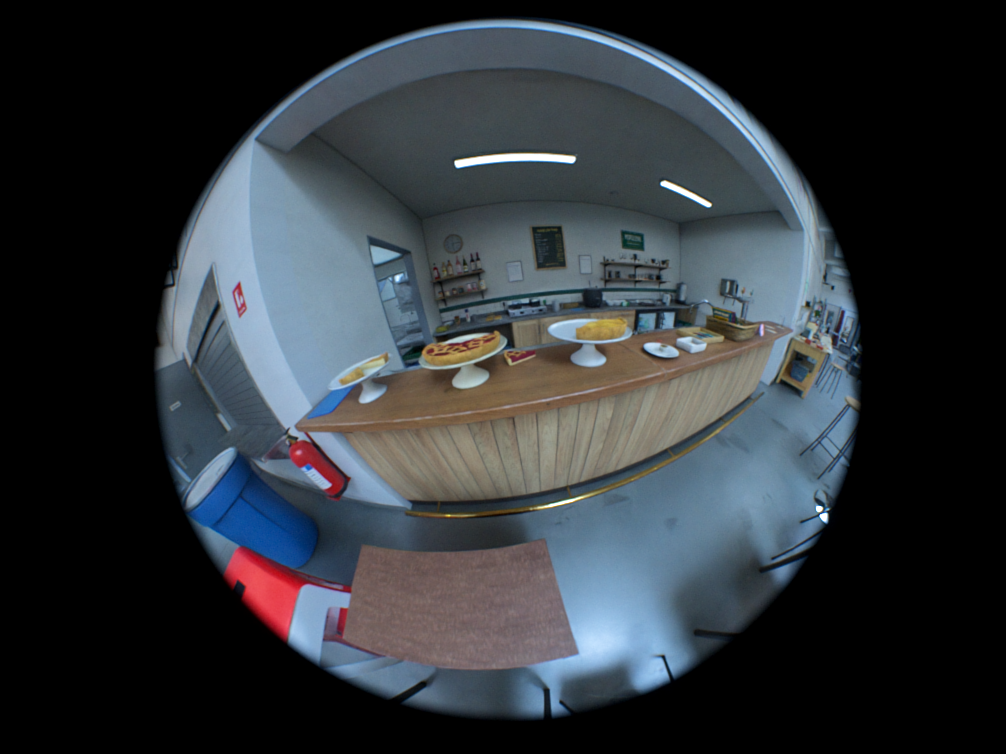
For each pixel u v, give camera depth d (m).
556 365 0.578
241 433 0.520
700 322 2.438
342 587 0.356
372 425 0.422
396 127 0.408
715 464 0.801
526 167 1.200
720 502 0.548
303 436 0.620
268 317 0.328
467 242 2.286
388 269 3.765
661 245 2.354
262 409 0.583
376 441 0.710
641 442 0.919
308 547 0.472
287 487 0.931
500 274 2.566
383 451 0.746
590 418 0.740
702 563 0.313
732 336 0.510
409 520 0.949
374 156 0.581
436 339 2.410
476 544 0.813
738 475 0.606
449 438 0.718
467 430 0.703
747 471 0.576
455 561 0.319
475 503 1.073
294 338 0.467
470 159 0.940
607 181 1.349
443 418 0.425
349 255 0.796
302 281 0.481
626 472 1.091
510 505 1.059
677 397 0.774
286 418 0.554
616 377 0.456
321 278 0.601
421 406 0.468
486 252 2.388
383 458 0.774
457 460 0.796
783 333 0.460
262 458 0.375
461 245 2.262
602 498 0.968
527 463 0.850
